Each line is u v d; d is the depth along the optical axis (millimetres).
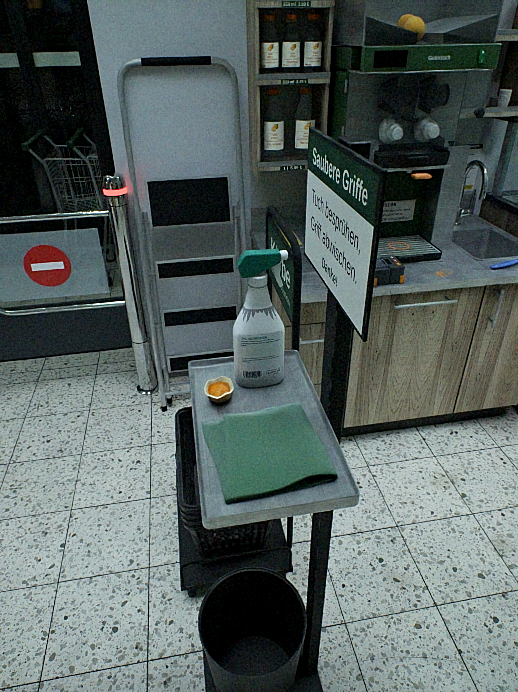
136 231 2158
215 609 1312
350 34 1611
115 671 1396
